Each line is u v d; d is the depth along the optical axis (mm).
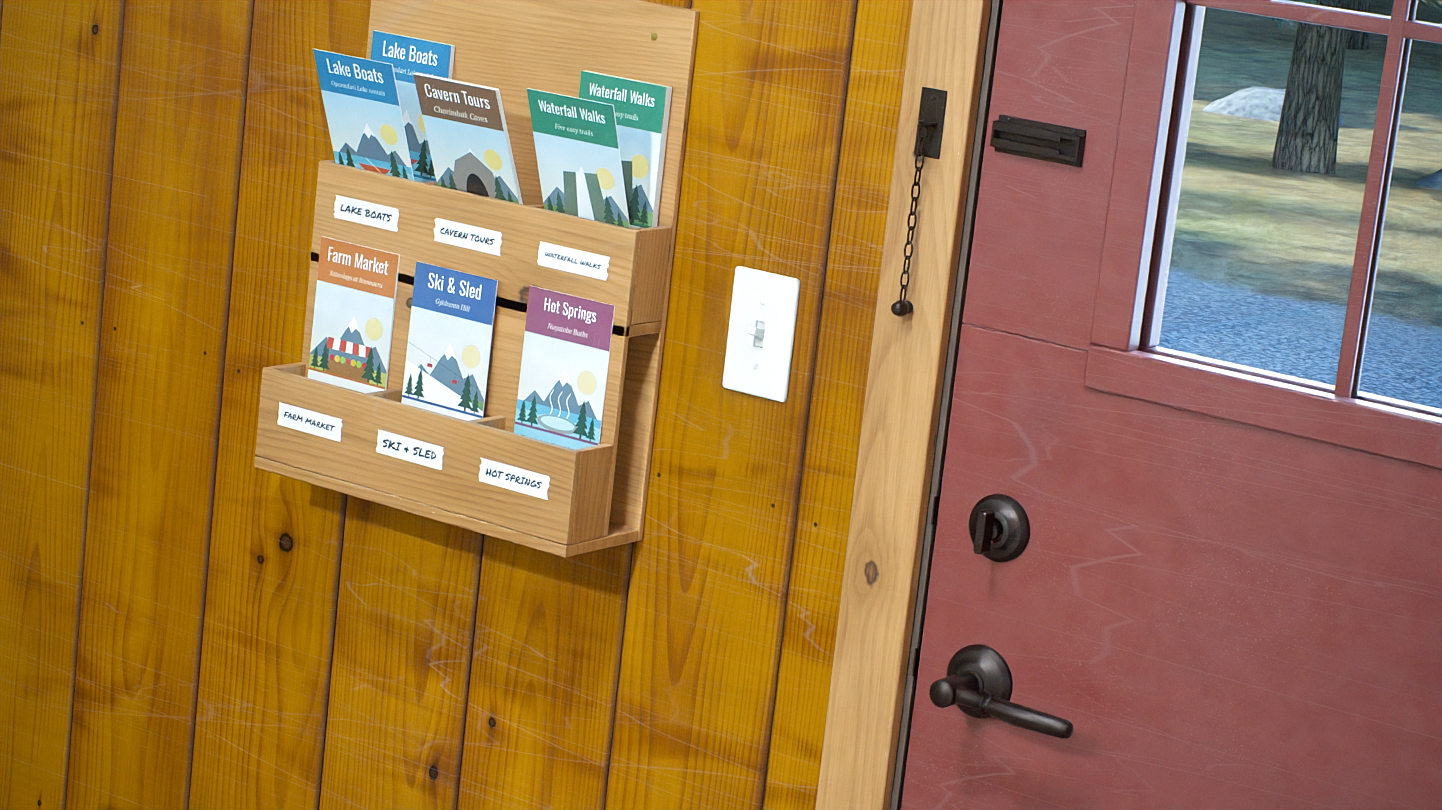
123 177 3530
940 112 2931
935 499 2994
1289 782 2826
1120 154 2848
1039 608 2947
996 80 2917
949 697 2929
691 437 3144
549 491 3093
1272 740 2831
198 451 3509
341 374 3292
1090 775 2936
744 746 3146
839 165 3020
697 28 3089
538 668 3279
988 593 2976
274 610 3471
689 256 3124
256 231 3430
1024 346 2929
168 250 3504
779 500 3095
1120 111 2852
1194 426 2842
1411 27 2708
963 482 2979
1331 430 2763
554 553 3097
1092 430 2899
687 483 3152
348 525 3401
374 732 3410
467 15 3233
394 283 3243
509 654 3298
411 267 3233
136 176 3519
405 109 3277
